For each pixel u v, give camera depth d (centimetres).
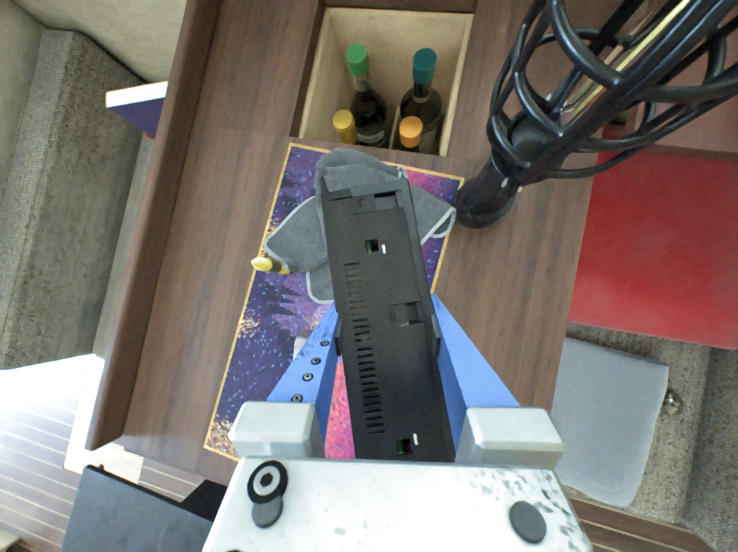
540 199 32.4
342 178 31.6
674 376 52.7
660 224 44.9
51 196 58.7
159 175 36.0
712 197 44.1
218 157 38.9
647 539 89.4
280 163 37.5
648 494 52.2
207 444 36.5
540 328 31.6
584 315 49.0
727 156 25.4
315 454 8.2
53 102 57.4
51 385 125.5
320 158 36.6
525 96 12.4
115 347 35.0
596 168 14.7
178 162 38.4
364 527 5.4
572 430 52.7
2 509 125.3
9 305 56.1
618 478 48.5
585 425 52.3
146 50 61.6
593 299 47.1
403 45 43.4
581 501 92.7
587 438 52.0
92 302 70.5
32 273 58.1
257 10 39.4
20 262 56.4
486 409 7.7
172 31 54.6
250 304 36.8
